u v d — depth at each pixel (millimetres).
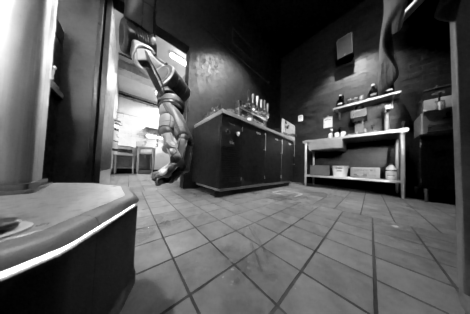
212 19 1985
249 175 1502
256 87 2746
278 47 3219
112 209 188
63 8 1018
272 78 3200
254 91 2697
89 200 213
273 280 349
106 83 1210
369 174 1794
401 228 702
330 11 2453
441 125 1426
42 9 271
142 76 2979
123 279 223
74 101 1053
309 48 2960
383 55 115
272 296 305
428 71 1747
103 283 172
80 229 135
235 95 2315
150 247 469
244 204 1053
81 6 1082
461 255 159
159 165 4075
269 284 336
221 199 1188
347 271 389
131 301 283
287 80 3344
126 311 264
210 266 390
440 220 843
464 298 154
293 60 3244
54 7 307
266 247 493
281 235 585
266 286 330
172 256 427
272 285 334
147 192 1374
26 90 252
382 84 115
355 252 481
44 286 108
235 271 374
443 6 93
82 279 139
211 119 1377
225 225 665
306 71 2986
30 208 169
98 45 1140
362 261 434
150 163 4399
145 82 3175
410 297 314
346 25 2458
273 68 3236
